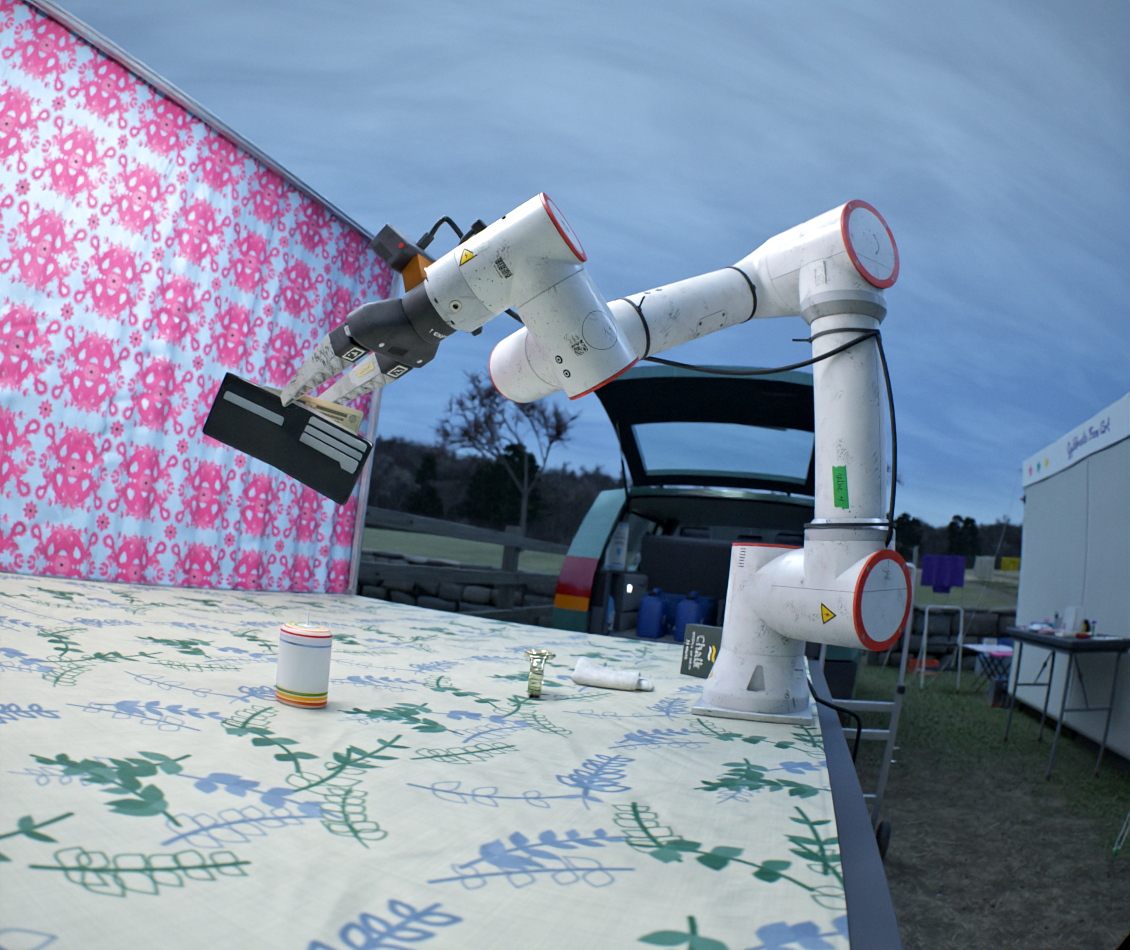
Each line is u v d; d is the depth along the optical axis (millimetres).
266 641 962
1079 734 2904
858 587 672
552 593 9130
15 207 941
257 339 1621
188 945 195
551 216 603
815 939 247
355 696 718
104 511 1219
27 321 1004
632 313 777
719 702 816
